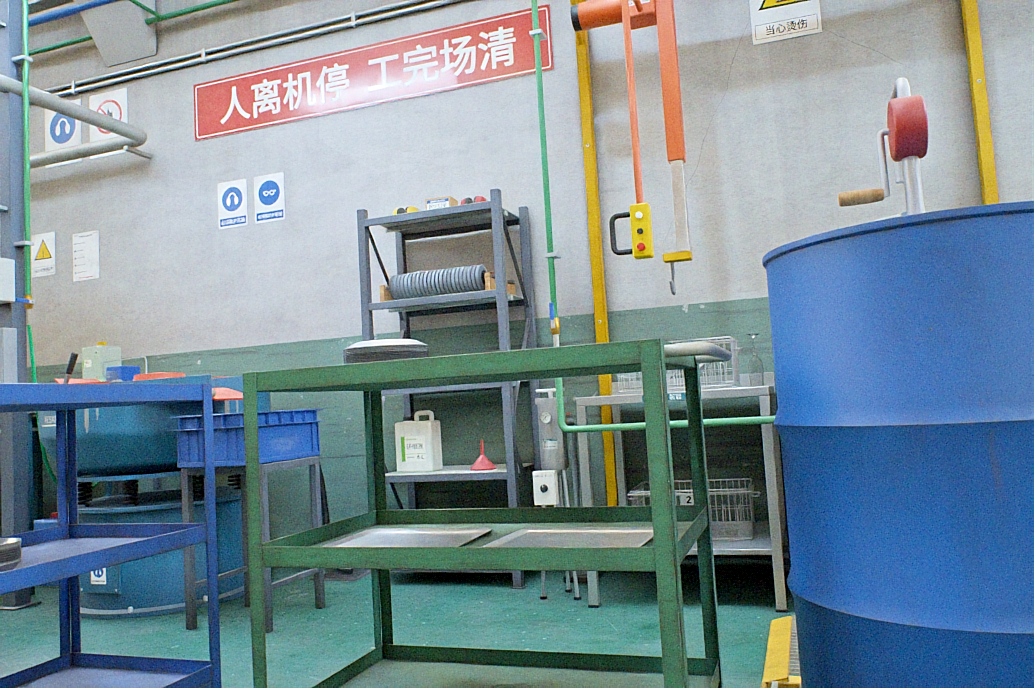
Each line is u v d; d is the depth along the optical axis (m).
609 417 3.784
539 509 1.849
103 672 1.980
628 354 1.317
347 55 4.435
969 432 1.117
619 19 3.509
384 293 3.829
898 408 1.171
